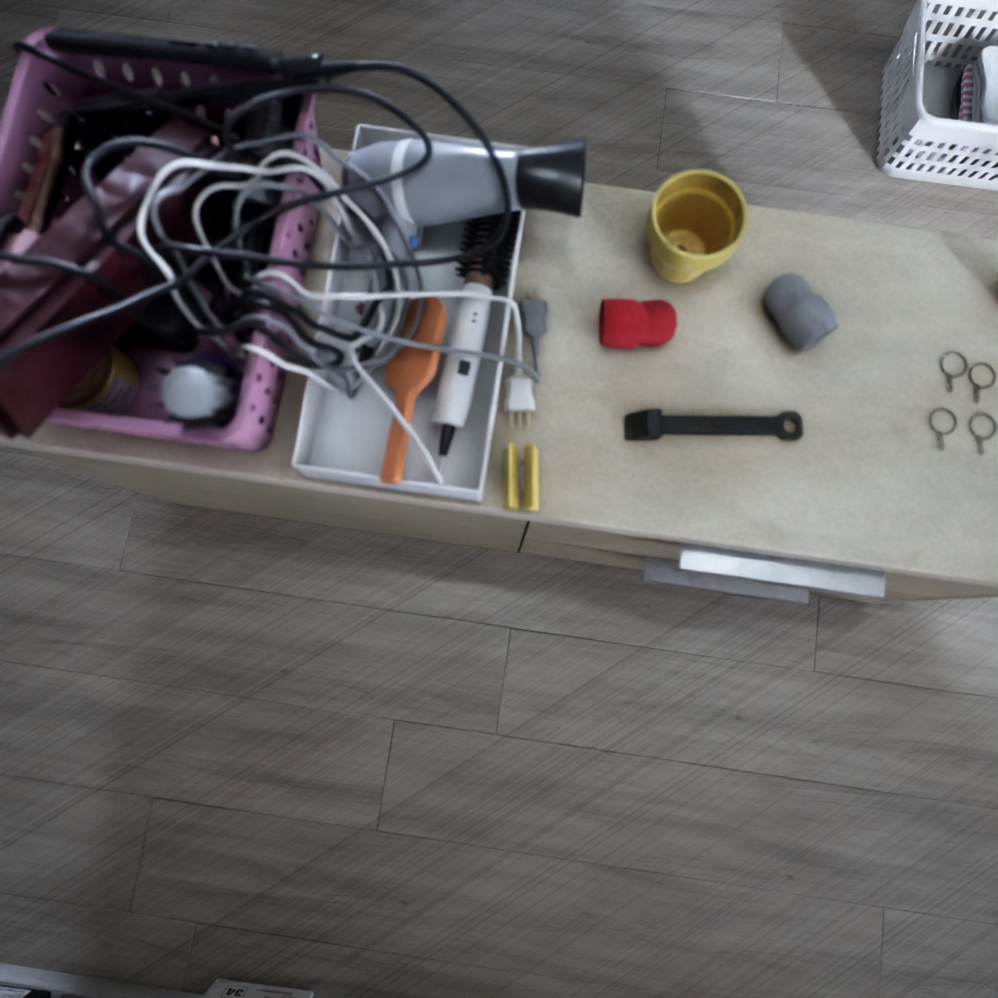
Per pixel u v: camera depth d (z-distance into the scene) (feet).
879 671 4.245
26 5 4.930
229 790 4.117
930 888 4.053
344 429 2.765
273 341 2.314
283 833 4.082
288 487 3.009
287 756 4.149
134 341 2.740
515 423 2.782
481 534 3.663
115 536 4.348
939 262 2.899
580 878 4.052
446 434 2.616
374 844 4.075
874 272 2.891
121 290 2.304
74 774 4.127
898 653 4.262
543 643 4.261
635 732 4.182
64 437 2.763
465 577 4.319
